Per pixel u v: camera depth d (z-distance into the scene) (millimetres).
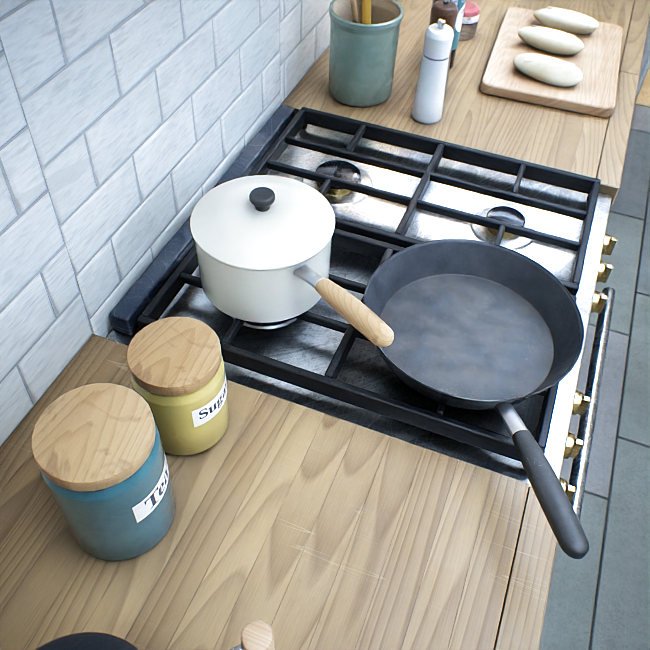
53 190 754
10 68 647
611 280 2342
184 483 781
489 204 1153
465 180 1194
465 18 1461
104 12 747
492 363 872
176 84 928
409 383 826
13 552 723
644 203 2623
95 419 643
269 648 493
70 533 738
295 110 1301
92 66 754
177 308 976
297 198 894
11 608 685
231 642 672
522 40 1459
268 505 767
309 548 737
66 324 853
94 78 763
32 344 800
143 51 835
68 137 751
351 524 756
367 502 774
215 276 871
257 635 495
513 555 739
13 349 770
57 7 678
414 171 1144
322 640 676
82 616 683
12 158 681
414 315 922
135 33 809
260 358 871
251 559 726
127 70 816
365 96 1286
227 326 957
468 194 1169
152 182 945
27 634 670
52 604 690
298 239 851
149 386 711
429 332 903
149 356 732
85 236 835
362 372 913
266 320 903
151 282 960
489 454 838
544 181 1173
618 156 1231
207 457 804
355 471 799
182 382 711
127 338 937
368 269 1041
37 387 834
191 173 1044
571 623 1591
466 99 1339
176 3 872
